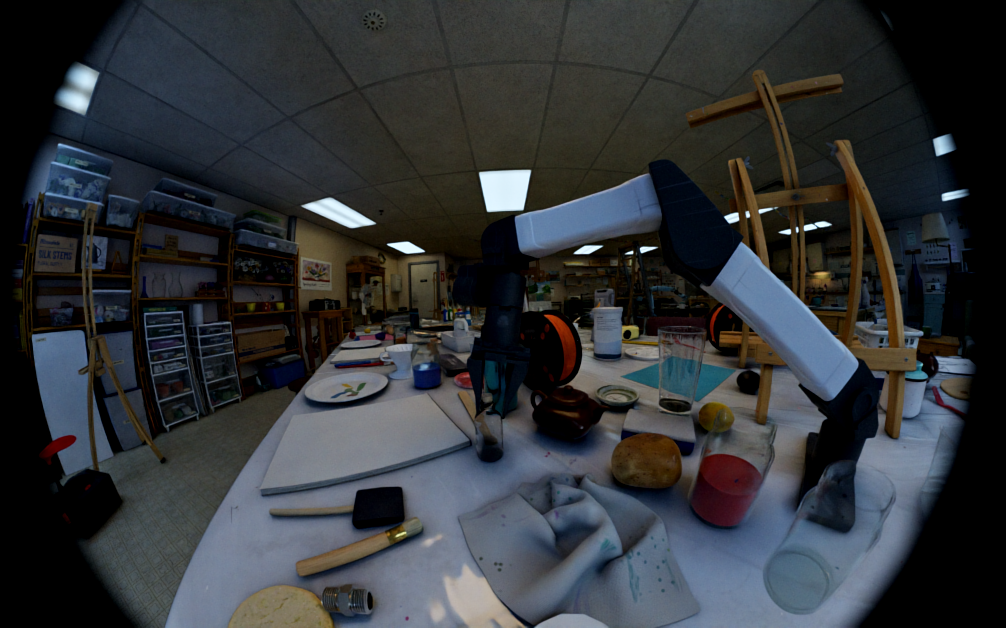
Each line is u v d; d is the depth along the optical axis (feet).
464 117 4.491
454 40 2.480
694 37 1.714
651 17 1.666
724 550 0.287
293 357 7.542
